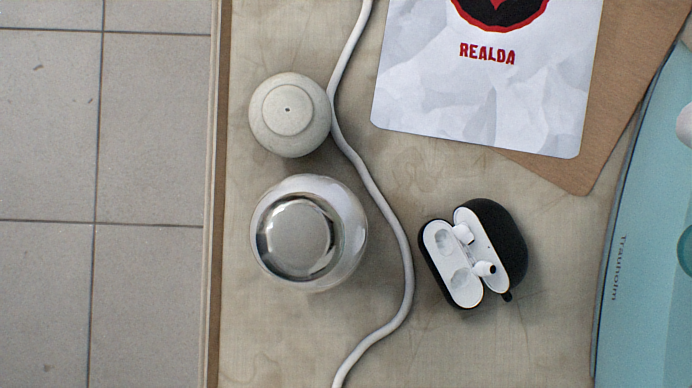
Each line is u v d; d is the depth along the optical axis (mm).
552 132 699
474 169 700
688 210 623
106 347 1453
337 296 697
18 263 1458
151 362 1452
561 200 700
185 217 1460
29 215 1460
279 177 700
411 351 696
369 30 704
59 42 1470
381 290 697
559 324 696
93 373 1452
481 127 699
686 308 621
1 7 1471
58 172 1463
